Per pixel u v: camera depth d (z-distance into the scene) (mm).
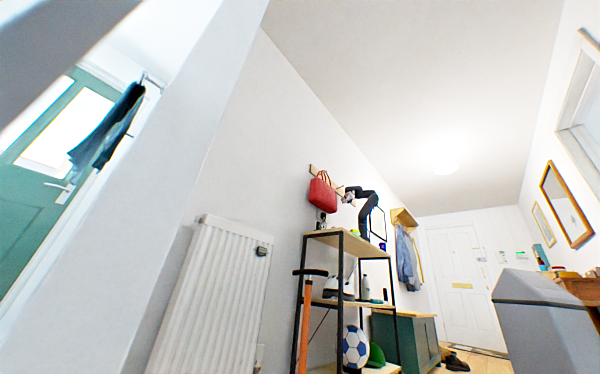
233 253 849
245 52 762
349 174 2251
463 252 3830
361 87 1916
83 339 312
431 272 4007
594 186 1509
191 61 572
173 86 515
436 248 4141
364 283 1663
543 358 1268
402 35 1512
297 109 1701
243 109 1215
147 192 420
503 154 2528
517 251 3356
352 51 1644
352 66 1751
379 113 2161
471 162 2724
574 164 1627
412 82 1824
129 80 1839
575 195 1759
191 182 495
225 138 1066
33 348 277
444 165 2467
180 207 463
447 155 2447
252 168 1165
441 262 3986
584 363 1170
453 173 2985
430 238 4276
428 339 1844
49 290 298
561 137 1738
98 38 124
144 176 423
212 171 965
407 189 3535
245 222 1044
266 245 998
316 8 1420
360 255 1791
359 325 1688
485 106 1964
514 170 2785
